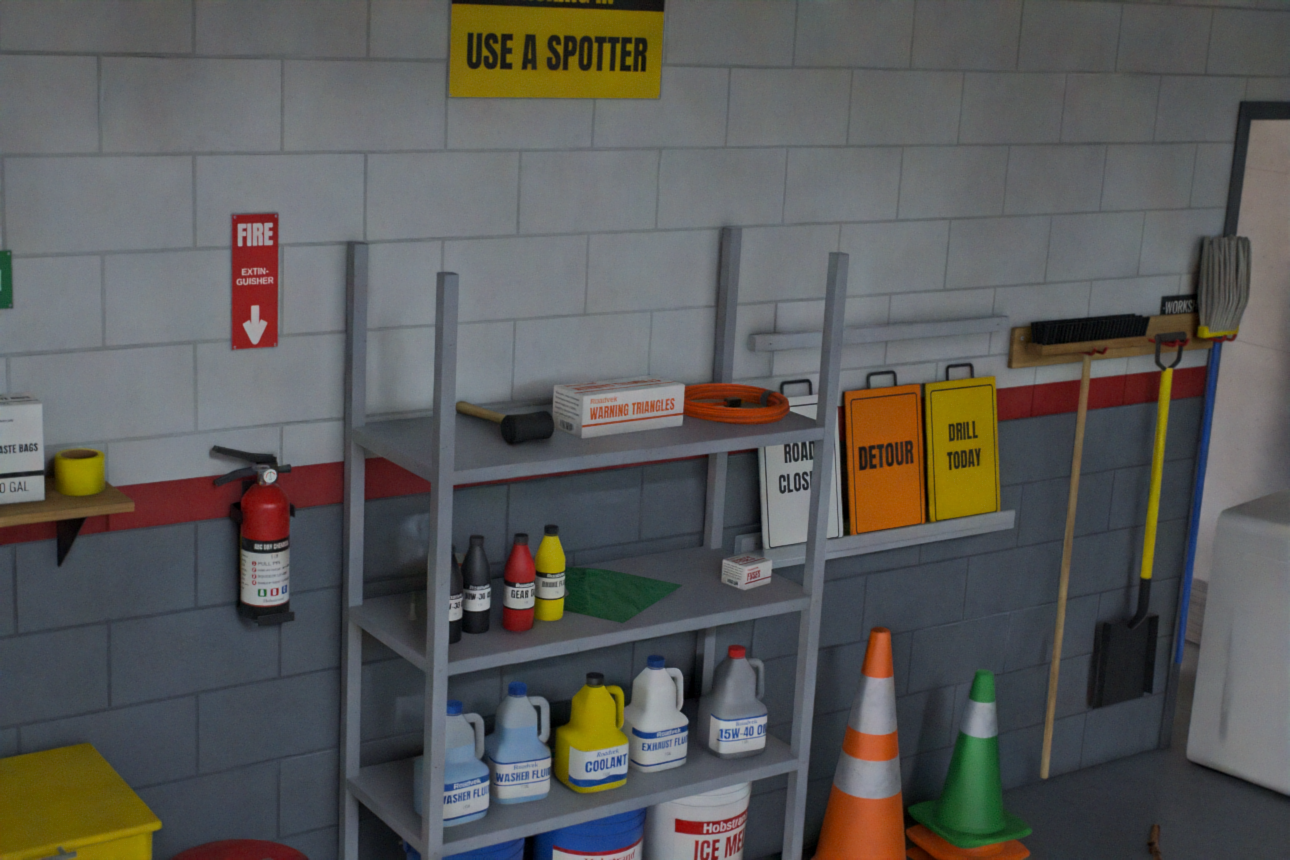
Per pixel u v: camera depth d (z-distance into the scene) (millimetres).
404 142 4275
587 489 4787
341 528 4411
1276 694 5970
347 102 4174
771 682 5303
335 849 4606
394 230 4311
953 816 5335
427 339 4425
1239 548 5997
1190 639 7430
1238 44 5799
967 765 5309
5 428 3732
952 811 5337
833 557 5148
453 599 4181
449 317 3903
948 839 5280
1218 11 5713
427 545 4556
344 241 4247
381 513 4463
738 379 4984
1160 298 5864
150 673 4221
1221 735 6128
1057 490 5798
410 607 4434
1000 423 5587
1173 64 5654
